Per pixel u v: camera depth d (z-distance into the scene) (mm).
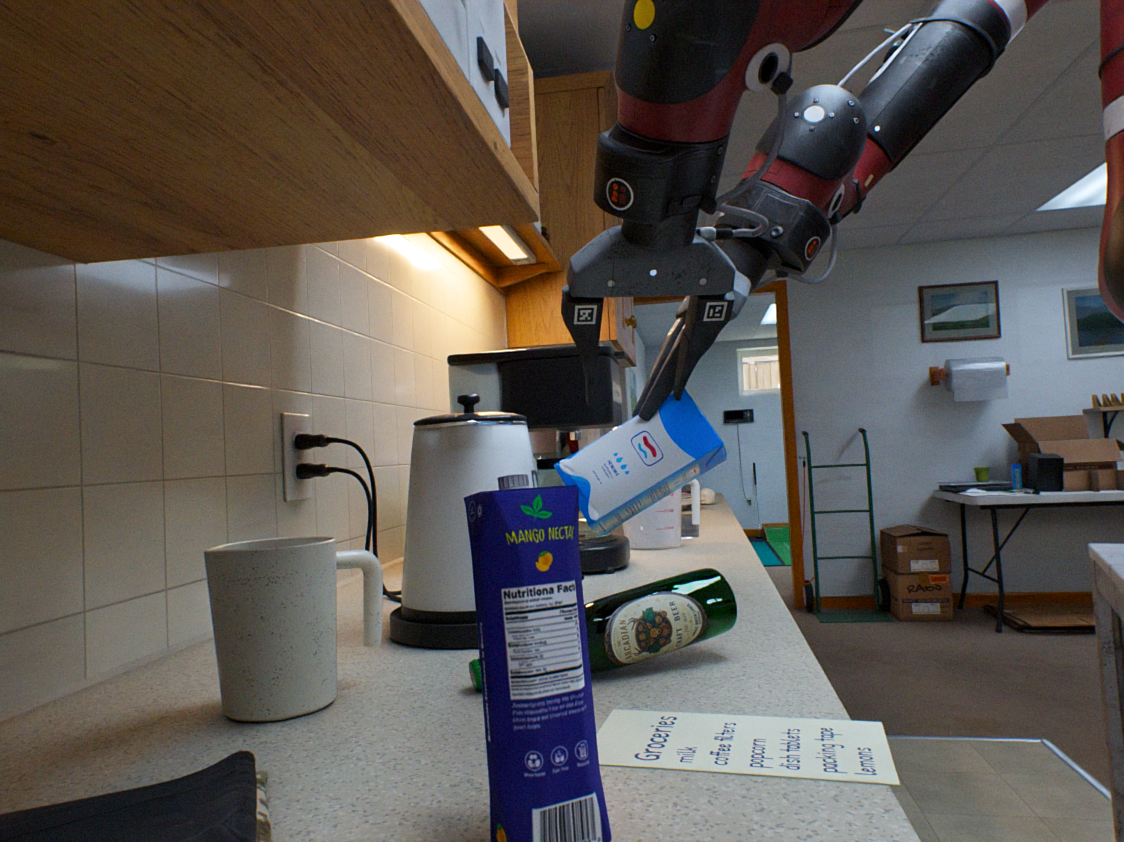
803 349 5370
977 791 2511
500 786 356
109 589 738
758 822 385
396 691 631
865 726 503
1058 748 2824
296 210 604
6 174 511
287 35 361
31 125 442
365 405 1326
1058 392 5114
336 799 436
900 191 4139
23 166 499
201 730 564
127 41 361
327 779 464
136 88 404
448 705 588
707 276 663
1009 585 5128
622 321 2625
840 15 597
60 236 645
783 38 569
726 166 3624
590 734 372
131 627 763
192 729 568
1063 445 4702
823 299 5358
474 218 645
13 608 637
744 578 1076
